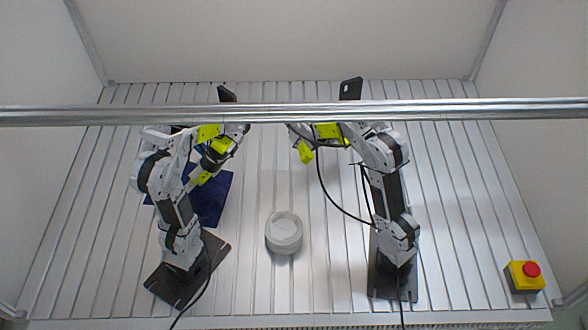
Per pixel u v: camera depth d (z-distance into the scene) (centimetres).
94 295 107.3
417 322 103.6
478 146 139.1
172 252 102.1
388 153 85.6
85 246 116.0
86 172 132.0
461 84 159.5
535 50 118.4
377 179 92.4
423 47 149.1
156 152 84.2
